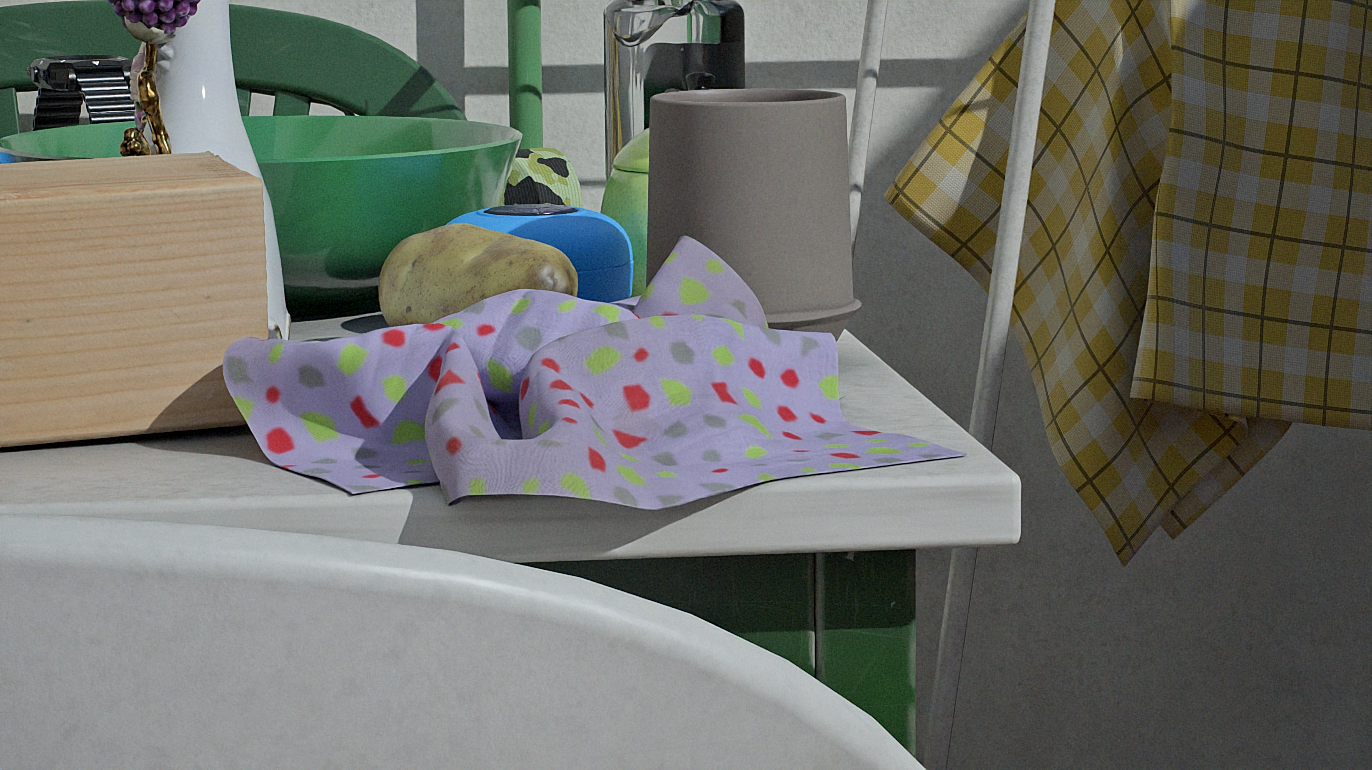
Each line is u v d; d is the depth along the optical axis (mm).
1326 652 2582
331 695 564
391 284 1387
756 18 2456
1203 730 2579
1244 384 2091
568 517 1116
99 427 1197
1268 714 2584
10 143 1571
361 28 2423
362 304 1546
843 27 2464
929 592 2537
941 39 2474
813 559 1160
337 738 567
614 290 1440
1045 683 2559
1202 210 2066
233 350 1177
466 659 568
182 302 1200
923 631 2541
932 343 2508
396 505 1109
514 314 1201
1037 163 2146
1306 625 2576
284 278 1479
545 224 1429
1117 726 2571
